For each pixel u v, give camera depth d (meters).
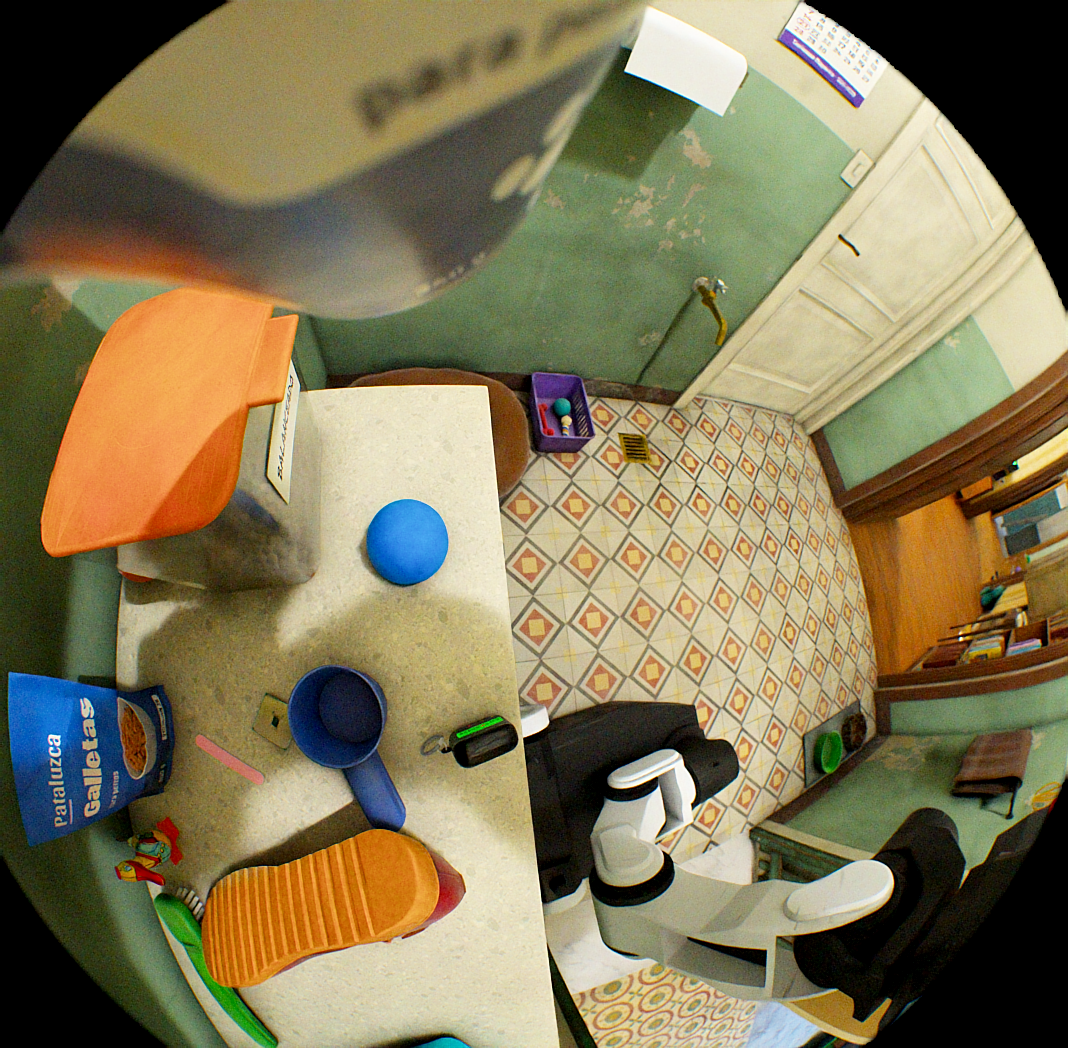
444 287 0.059
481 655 0.333
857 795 0.895
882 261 0.710
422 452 0.382
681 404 1.512
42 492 0.154
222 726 0.258
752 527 1.437
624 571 1.237
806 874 0.739
